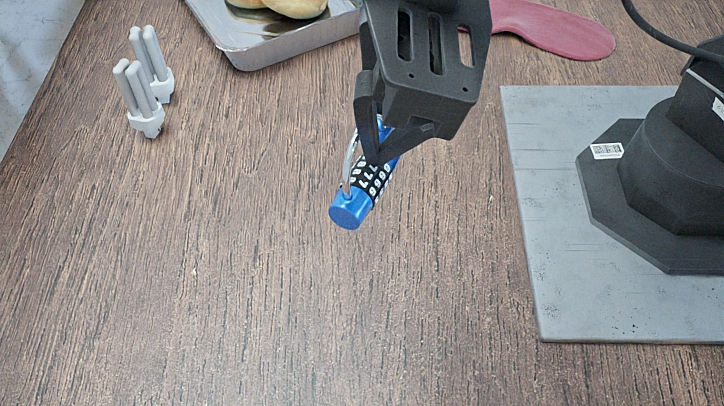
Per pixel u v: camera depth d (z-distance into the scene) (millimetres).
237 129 743
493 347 562
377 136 353
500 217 653
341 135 733
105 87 795
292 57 825
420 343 566
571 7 883
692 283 587
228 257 629
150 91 693
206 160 712
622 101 745
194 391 542
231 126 746
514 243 632
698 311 569
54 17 832
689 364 548
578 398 531
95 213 667
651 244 605
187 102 774
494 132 731
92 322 586
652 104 741
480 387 539
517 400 531
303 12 852
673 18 862
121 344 571
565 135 712
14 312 594
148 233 649
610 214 629
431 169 697
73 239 646
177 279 614
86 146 730
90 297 603
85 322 586
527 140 708
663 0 889
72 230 654
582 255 609
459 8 305
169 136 738
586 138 708
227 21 877
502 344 564
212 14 889
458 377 545
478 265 617
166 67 749
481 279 607
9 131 733
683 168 569
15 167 711
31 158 720
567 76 791
